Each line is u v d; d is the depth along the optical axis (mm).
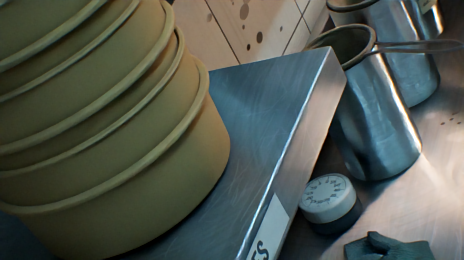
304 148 504
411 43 952
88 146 428
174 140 449
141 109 436
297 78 542
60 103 417
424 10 1238
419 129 1113
